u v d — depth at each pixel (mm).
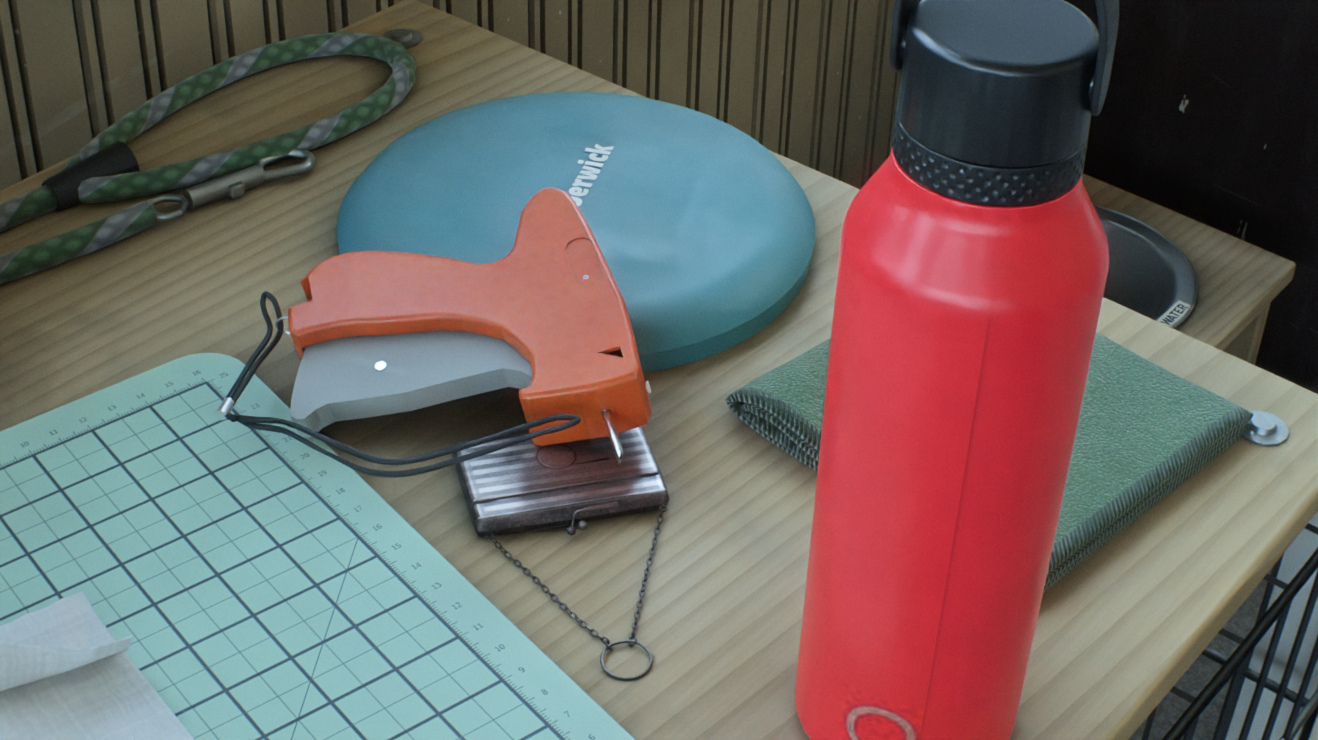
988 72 460
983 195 480
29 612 650
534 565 680
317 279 751
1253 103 1571
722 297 781
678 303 775
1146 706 639
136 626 647
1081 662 646
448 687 629
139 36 980
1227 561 688
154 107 918
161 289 812
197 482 708
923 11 480
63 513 692
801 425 724
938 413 508
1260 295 1469
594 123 886
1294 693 878
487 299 731
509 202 828
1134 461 714
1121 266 1543
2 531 683
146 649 638
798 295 818
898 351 504
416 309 733
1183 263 1495
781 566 682
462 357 726
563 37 1253
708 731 619
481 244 802
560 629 655
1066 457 537
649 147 869
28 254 812
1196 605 669
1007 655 572
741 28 1414
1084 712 627
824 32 1509
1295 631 891
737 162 861
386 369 728
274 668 633
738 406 747
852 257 508
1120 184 1700
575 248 742
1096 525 685
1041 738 618
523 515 689
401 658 639
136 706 615
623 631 655
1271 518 707
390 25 1012
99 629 642
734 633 655
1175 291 1466
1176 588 676
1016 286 486
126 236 840
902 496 529
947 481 521
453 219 817
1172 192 1667
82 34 947
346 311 737
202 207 865
